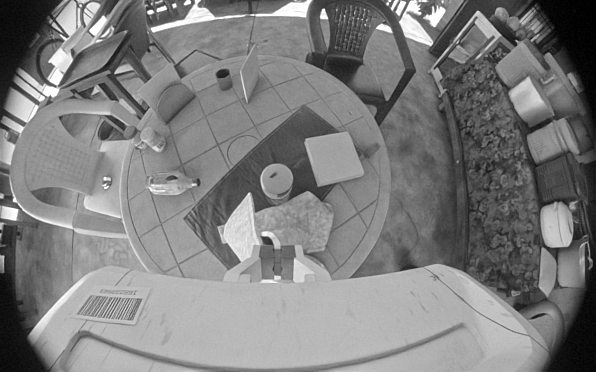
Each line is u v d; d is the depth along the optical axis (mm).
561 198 411
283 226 373
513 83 719
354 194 438
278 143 452
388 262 1100
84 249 893
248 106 474
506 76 737
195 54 883
